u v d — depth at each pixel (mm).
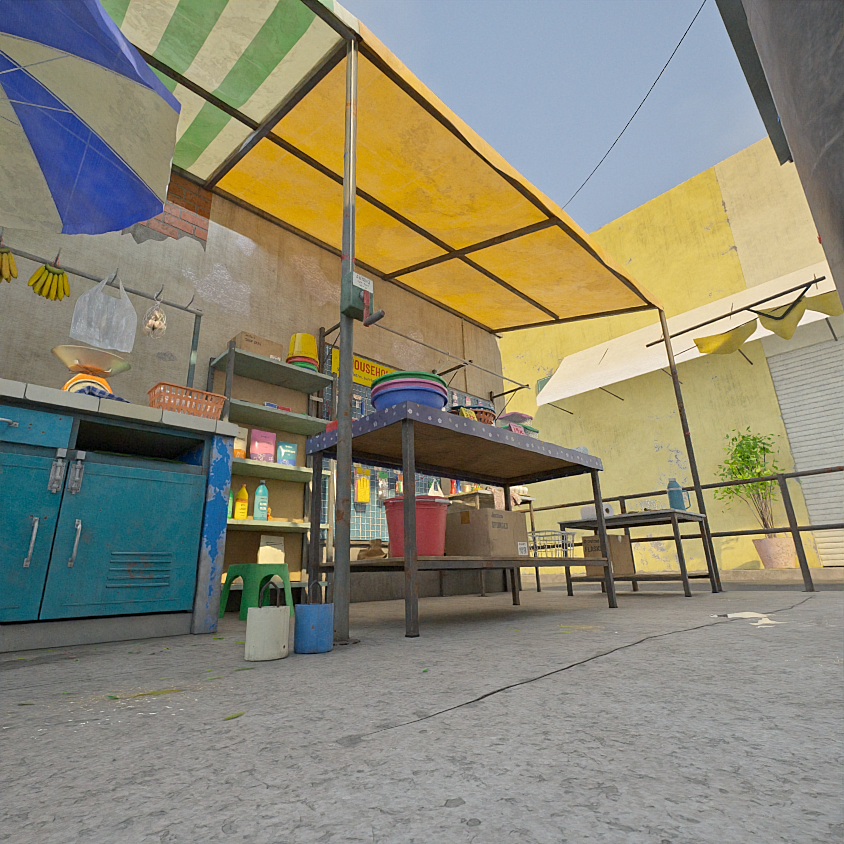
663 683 779
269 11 2053
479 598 3641
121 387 2820
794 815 357
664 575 3190
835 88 64
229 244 3556
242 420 3221
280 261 3844
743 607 2169
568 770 450
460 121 2498
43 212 2553
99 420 1675
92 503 1588
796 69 70
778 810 365
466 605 2869
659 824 350
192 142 3071
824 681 761
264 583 2632
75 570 1515
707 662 940
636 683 784
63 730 620
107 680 935
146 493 1706
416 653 1152
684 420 3950
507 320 5359
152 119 2090
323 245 4170
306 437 3598
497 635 1442
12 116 2230
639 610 2171
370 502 3837
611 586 2378
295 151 2989
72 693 831
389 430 1927
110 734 598
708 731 545
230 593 2970
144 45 2350
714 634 1328
